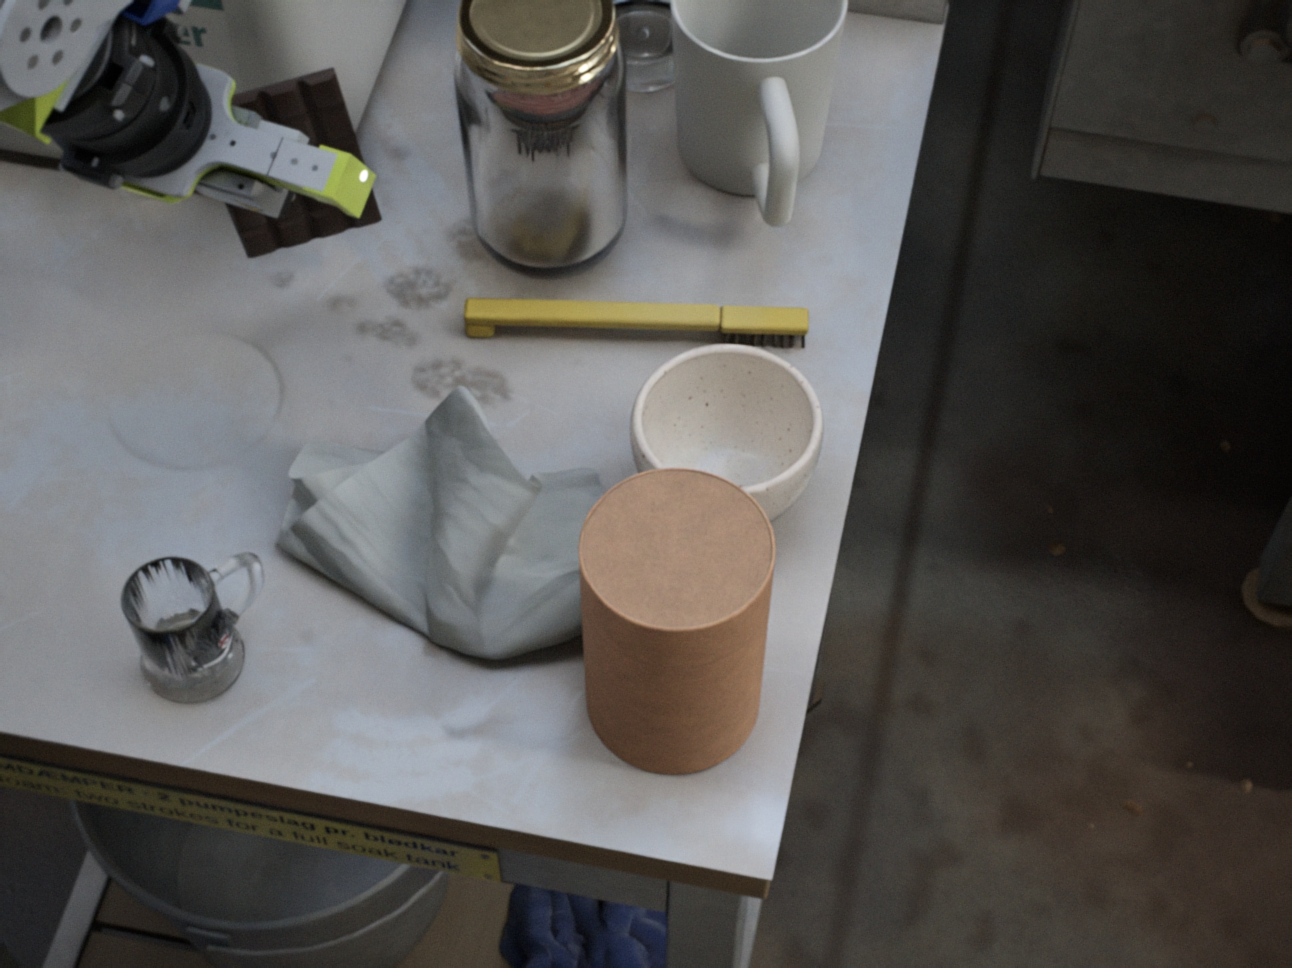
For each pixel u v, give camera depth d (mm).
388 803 1001
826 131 1217
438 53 1249
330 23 1107
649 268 1166
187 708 1027
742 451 1091
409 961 1679
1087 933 1896
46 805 1963
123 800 1101
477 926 1694
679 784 1005
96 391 1124
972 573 2089
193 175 956
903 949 1889
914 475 2148
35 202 1191
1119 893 1916
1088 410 2189
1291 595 2011
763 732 1019
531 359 1134
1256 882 1921
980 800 1963
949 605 2070
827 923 1902
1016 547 2104
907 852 1937
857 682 2027
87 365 1133
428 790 1004
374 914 1519
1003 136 2383
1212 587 2080
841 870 1928
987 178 2351
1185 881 1922
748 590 891
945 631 2055
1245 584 2068
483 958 1680
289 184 952
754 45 1199
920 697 2018
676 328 1125
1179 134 1510
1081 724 2003
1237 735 1997
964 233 2311
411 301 1154
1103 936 1895
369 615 1053
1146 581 2084
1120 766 1981
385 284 1160
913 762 1983
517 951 1674
